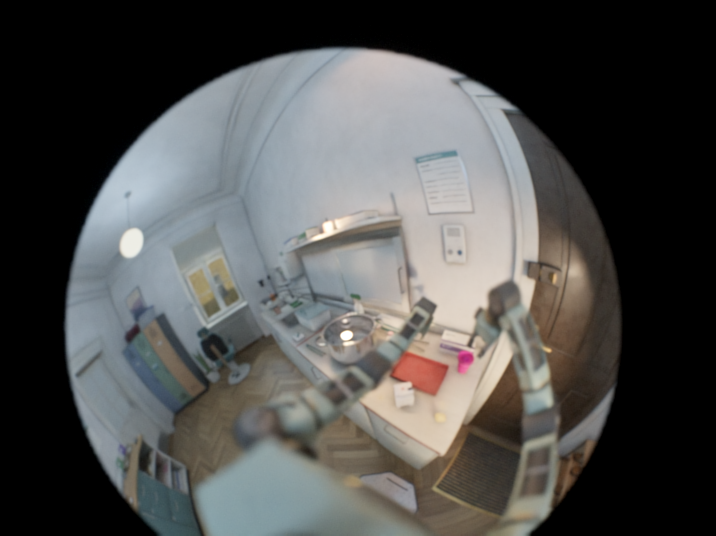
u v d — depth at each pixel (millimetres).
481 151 171
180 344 2027
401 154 420
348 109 302
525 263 310
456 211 450
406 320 494
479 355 376
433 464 818
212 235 2074
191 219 1606
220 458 1106
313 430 246
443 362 692
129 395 712
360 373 396
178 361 1785
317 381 1415
